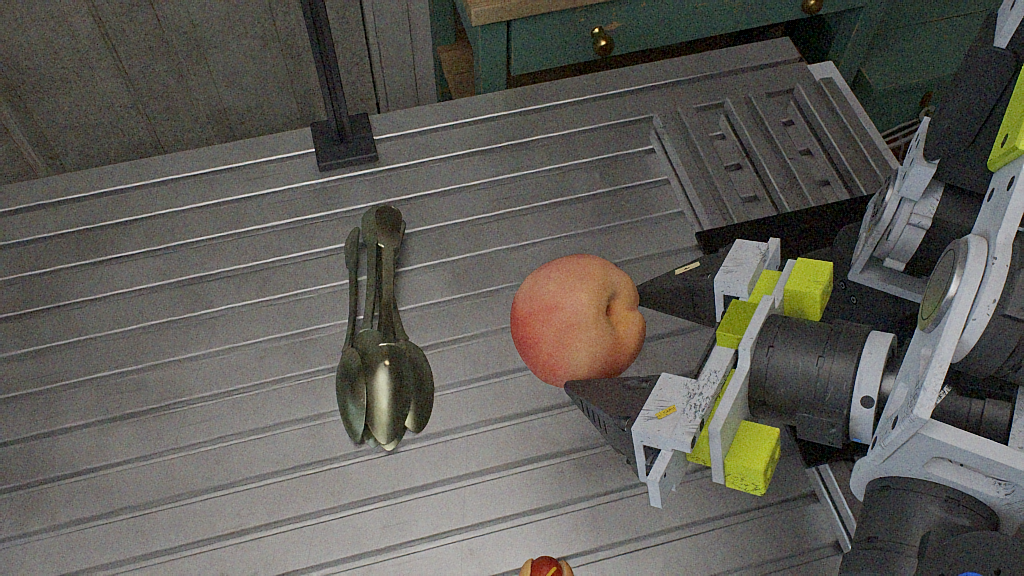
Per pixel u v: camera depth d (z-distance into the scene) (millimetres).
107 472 730
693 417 437
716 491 708
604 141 909
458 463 721
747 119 871
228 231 848
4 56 1365
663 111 877
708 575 672
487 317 796
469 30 1151
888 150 906
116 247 838
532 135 914
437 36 1445
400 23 1456
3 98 1438
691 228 849
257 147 905
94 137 1540
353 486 710
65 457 724
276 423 741
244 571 674
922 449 373
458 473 716
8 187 877
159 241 842
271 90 1562
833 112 885
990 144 532
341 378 735
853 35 1248
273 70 1527
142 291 819
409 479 714
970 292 347
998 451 357
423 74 1578
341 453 726
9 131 1482
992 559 331
